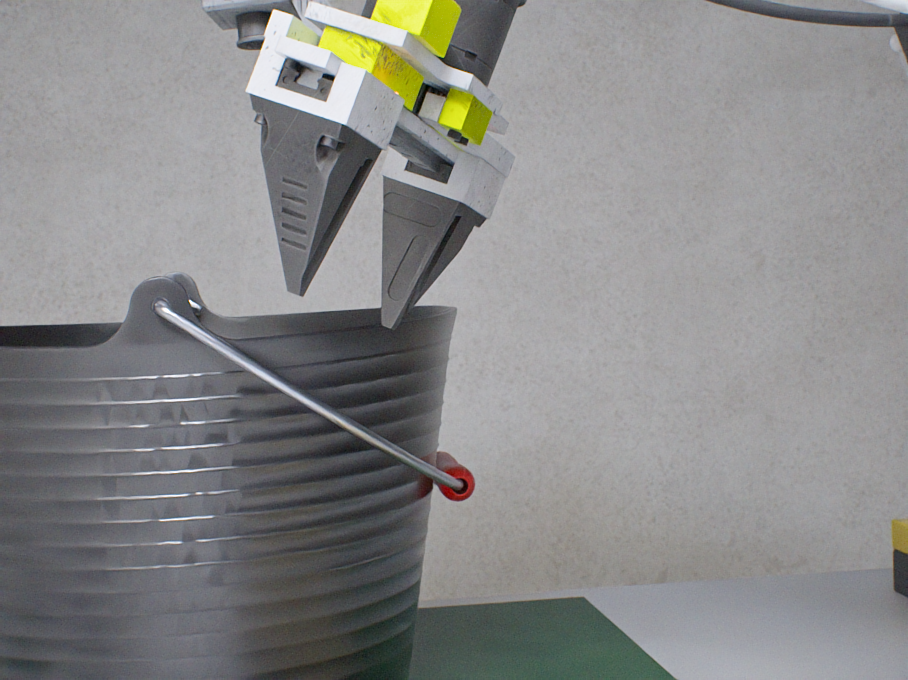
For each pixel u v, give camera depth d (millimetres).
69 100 1676
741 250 1791
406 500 908
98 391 806
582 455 1775
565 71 1752
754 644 1088
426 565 1755
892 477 1829
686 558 1798
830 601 1207
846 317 1812
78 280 1686
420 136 665
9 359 809
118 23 1680
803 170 1797
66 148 1678
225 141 1702
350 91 572
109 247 1689
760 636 1109
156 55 1687
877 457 1825
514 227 1752
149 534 822
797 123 1793
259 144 1707
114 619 832
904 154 1813
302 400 813
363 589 884
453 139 654
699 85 1775
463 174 708
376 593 894
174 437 813
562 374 1767
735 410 1798
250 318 1126
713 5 1773
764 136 1789
